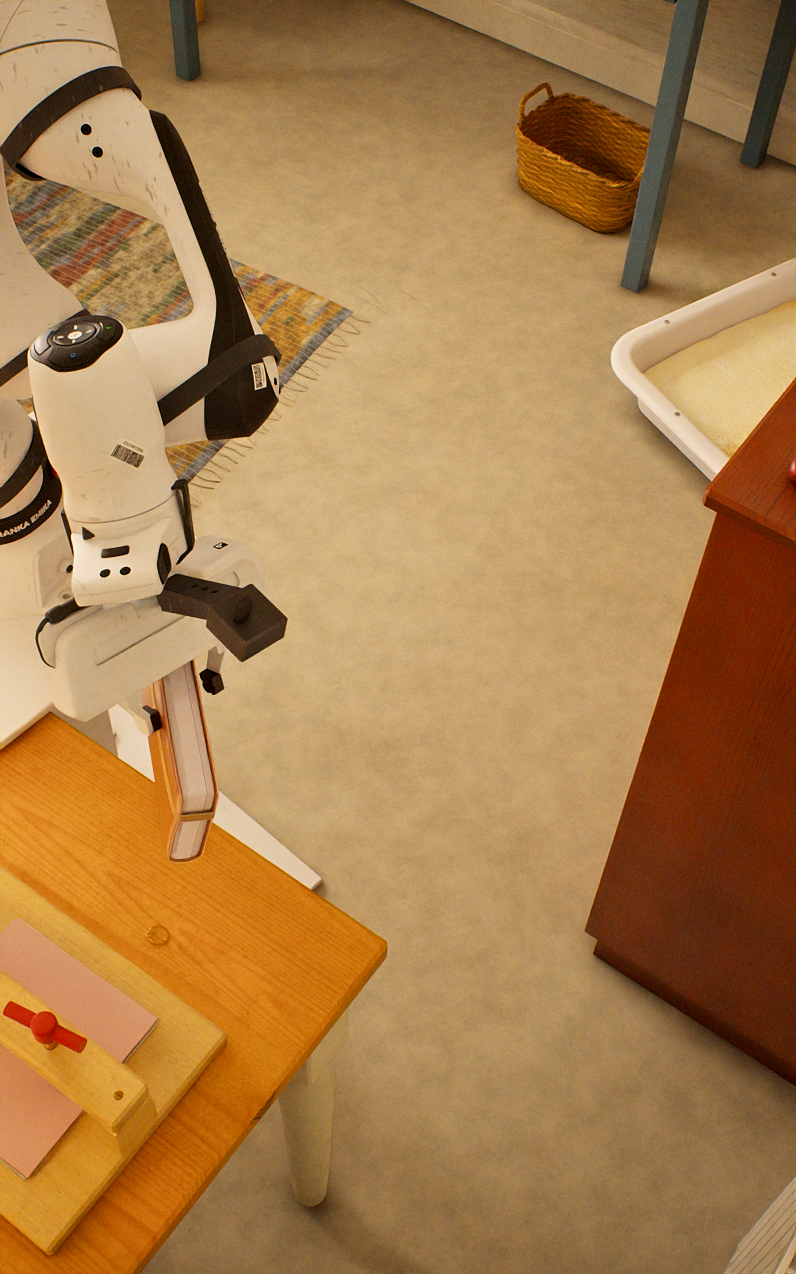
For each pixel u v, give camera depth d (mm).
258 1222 1975
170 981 1373
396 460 2803
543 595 2620
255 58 3575
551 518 2728
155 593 1070
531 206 3268
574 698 2491
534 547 2685
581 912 2257
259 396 1146
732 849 1784
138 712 1174
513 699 2487
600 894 2058
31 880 1430
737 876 1817
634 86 3499
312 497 2742
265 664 2515
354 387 2916
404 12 3712
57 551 1568
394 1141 2044
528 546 2686
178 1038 1320
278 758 2405
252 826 2315
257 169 3318
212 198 3253
